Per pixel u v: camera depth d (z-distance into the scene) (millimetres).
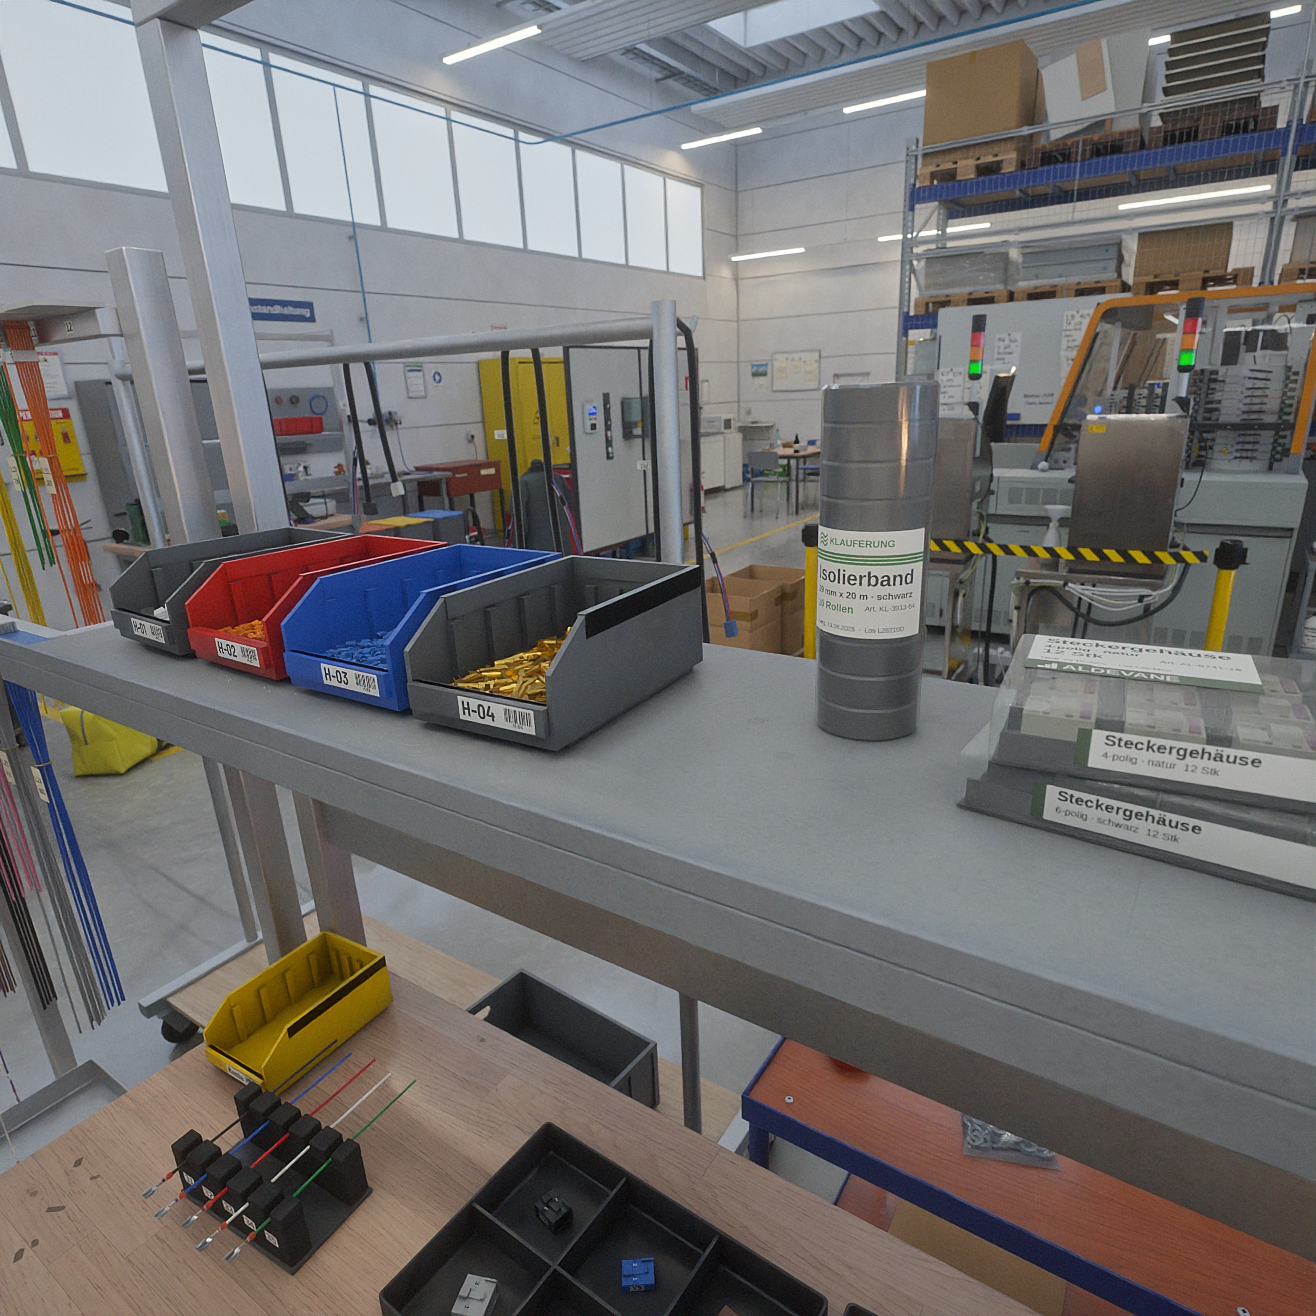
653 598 516
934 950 274
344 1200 769
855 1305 635
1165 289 7310
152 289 838
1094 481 3339
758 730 481
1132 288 6582
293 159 7118
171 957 2522
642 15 7990
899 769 426
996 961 263
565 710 450
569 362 6809
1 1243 753
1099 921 303
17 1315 692
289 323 7249
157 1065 2111
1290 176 5950
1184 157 6195
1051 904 314
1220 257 6245
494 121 8844
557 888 375
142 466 1892
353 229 7539
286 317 7216
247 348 848
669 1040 2121
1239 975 273
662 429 1084
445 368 8740
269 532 798
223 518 5028
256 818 1020
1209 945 288
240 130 6722
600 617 468
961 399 7467
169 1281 714
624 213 10845
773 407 13663
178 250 6422
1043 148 6641
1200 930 296
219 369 838
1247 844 315
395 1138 842
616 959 776
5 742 953
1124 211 10340
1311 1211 490
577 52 8793
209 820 3344
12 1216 777
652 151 11095
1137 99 6396
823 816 384
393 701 515
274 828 1043
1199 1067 237
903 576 429
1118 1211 842
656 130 11101
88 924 977
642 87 10733
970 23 10664
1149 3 8214
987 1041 273
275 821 1042
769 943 314
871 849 355
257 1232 700
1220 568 3265
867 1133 940
